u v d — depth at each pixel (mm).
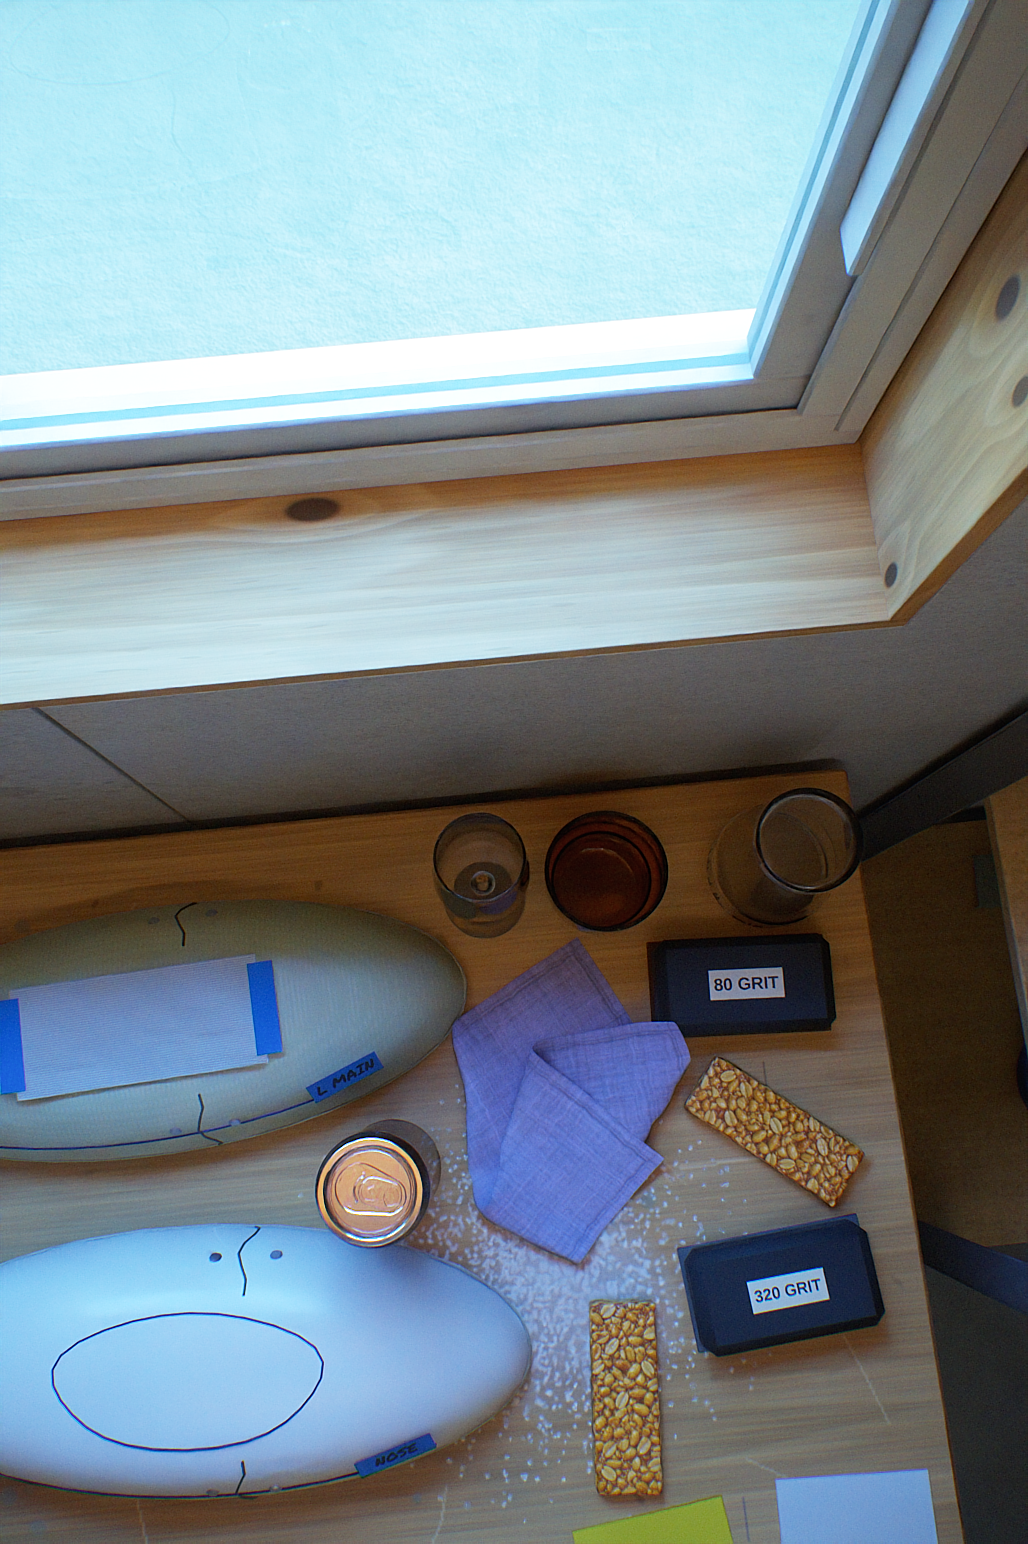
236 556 700
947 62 412
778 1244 925
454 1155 968
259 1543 917
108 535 703
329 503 706
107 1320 879
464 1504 922
